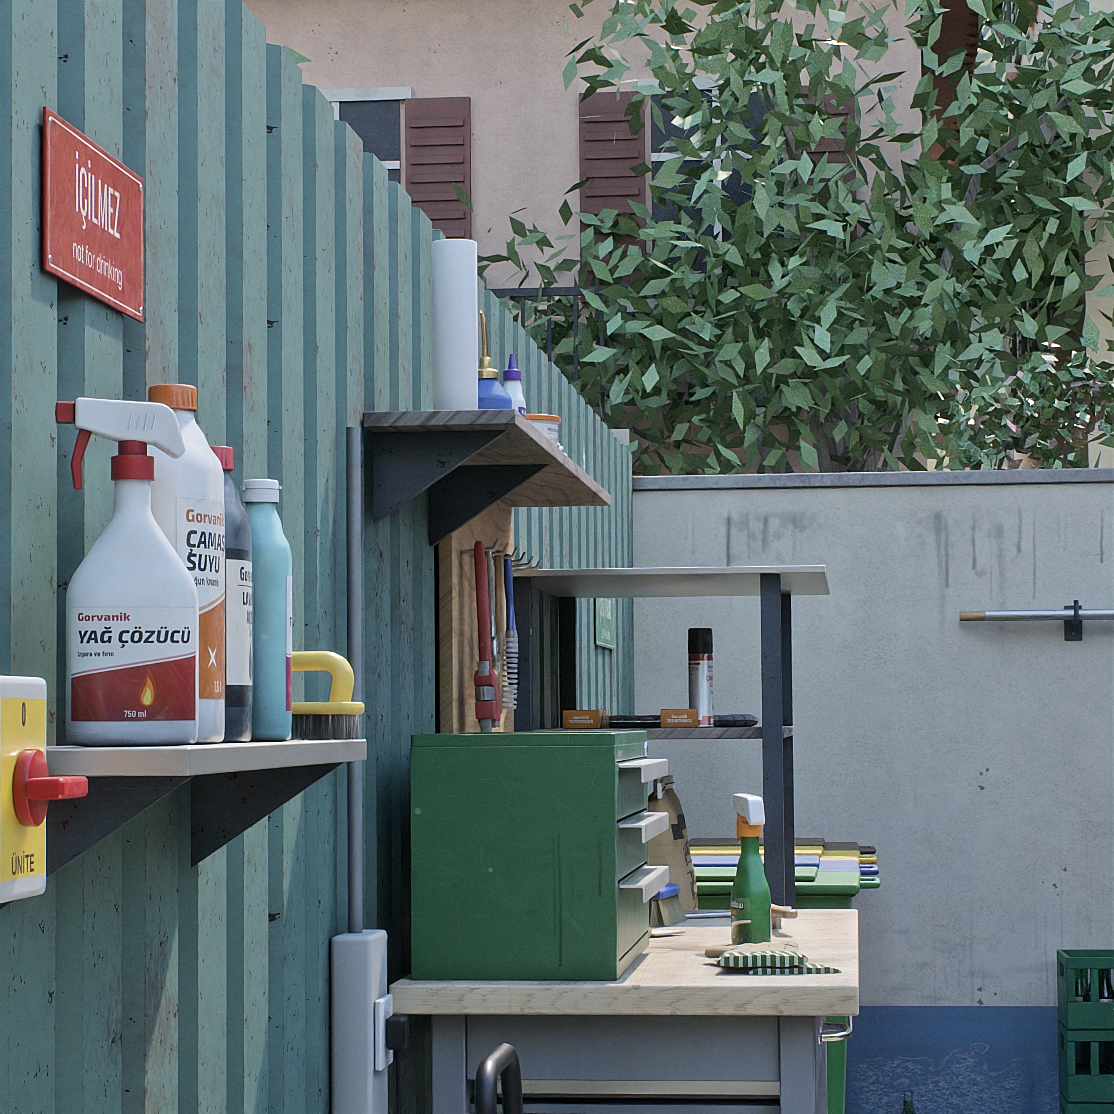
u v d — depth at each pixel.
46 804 1.881
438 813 3.627
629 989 3.528
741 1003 3.512
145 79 2.526
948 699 7.911
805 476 7.976
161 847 2.541
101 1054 2.332
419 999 3.555
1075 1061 7.814
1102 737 7.860
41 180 2.196
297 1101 3.136
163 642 2.096
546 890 3.606
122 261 2.413
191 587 2.115
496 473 4.161
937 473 7.937
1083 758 7.862
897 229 17.301
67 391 2.299
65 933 2.272
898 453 15.924
